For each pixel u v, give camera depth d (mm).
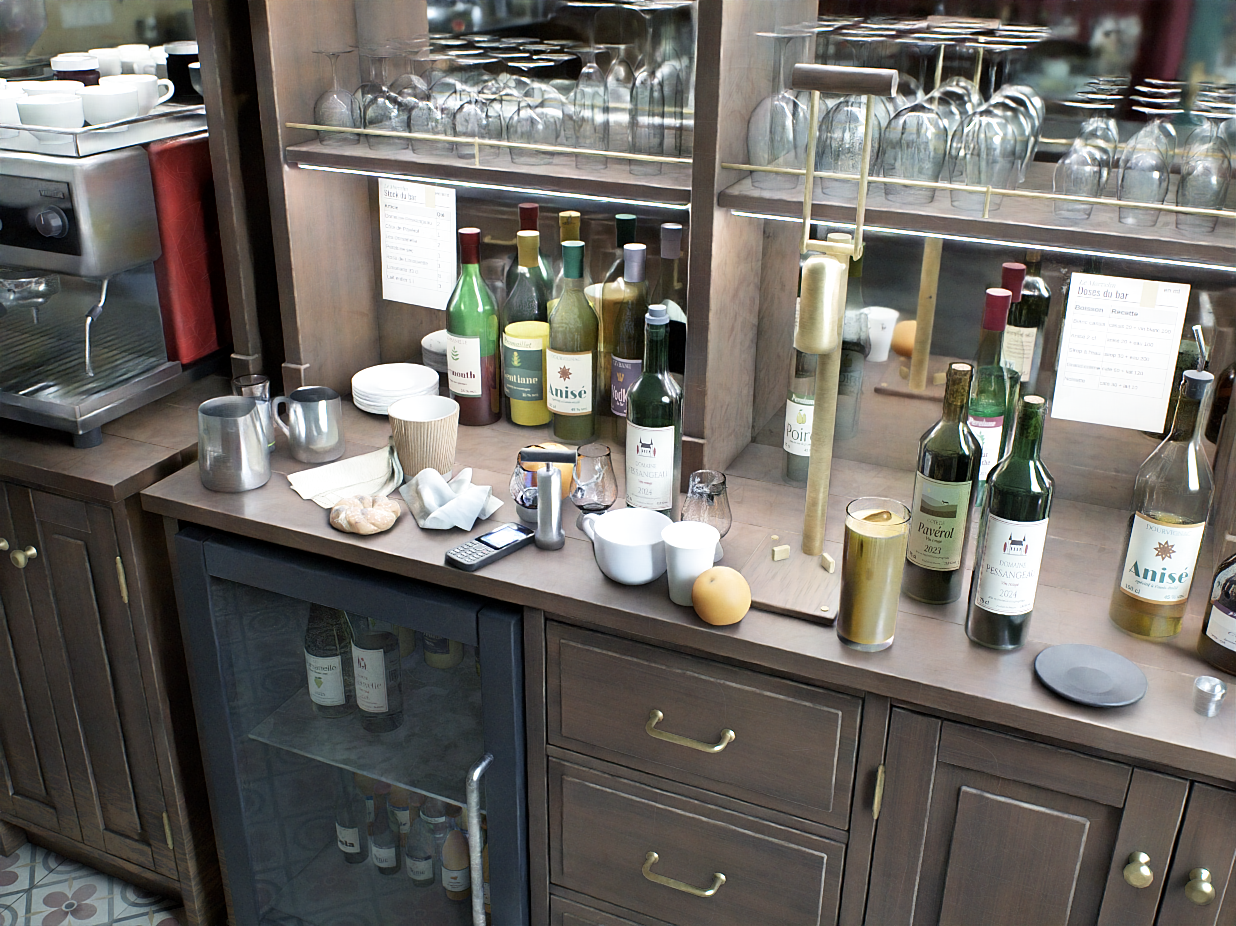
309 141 1915
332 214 2008
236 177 1938
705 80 1554
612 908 1743
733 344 1792
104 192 1809
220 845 2076
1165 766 1312
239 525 1723
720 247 1661
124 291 2013
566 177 1695
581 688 1605
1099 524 1719
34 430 1984
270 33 1796
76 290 2058
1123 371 1687
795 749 1500
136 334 2039
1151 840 1351
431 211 2049
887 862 1512
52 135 1846
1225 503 1605
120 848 2209
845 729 1463
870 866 1535
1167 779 1316
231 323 2038
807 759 1499
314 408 1848
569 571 1585
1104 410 1717
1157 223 1477
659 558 1523
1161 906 1379
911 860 1496
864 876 1535
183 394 2134
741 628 1464
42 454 1899
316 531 1677
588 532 1601
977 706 1349
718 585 1436
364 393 2028
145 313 2012
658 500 1627
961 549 1487
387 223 2094
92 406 1863
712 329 1692
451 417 1772
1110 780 1345
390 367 2130
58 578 1997
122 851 2210
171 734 2035
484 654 1636
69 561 1958
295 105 1875
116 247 1850
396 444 1793
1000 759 1392
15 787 2295
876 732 1446
